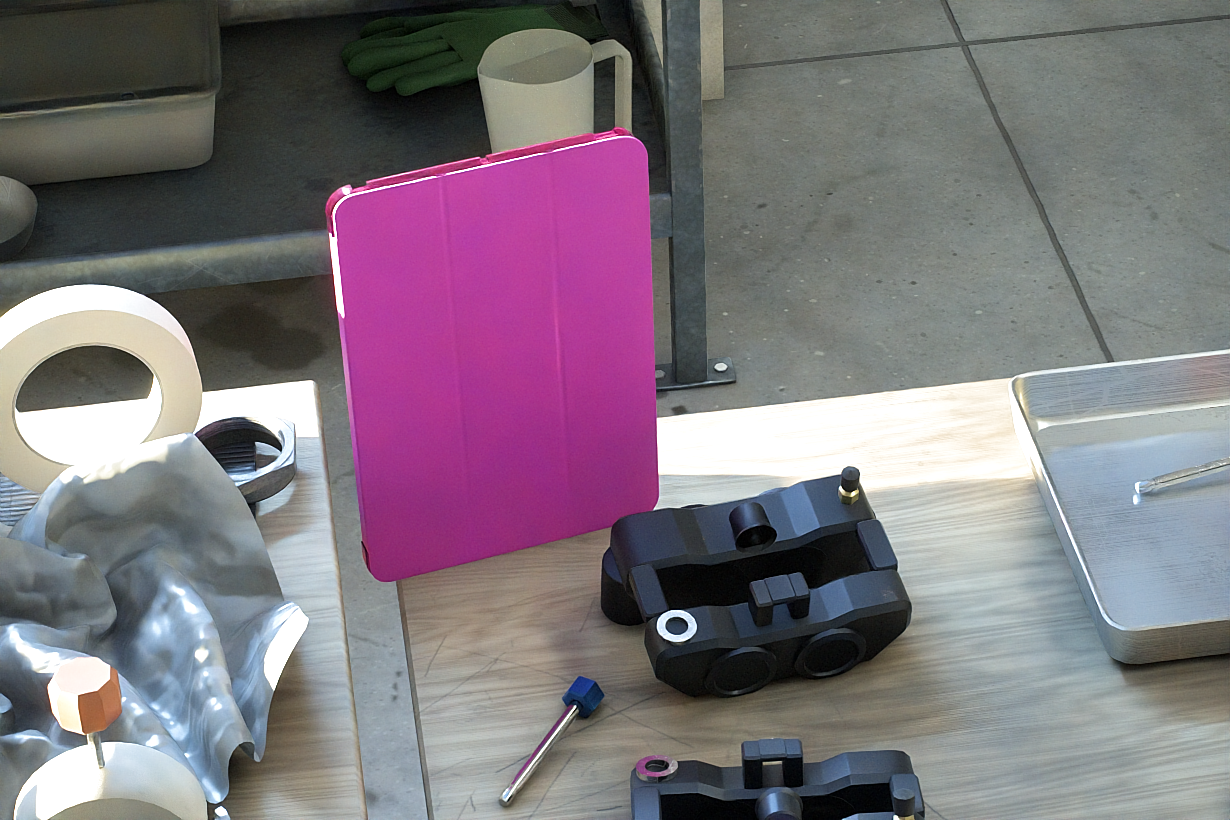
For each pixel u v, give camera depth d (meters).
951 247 3.041
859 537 1.353
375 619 2.623
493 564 1.416
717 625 1.317
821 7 3.429
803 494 1.366
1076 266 3.007
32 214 2.781
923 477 1.456
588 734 1.322
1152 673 1.341
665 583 1.348
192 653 1.238
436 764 1.311
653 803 1.224
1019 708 1.326
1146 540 1.408
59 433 1.406
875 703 1.332
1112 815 1.272
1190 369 1.482
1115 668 1.344
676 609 1.365
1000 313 2.949
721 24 3.228
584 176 1.318
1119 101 3.249
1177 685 1.334
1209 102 3.241
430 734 1.326
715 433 1.489
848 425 1.490
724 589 1.363
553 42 2.989
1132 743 1.306
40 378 2.919
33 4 3.102
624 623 1.377
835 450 1.475
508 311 1.344
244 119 2.953
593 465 1.409
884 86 3.289
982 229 3.065
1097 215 3.078
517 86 2.984
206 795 1.198
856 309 2.962
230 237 2.790
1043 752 1.304
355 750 1.233
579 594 1.397
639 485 1.425
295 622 1.223
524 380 1.369
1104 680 1.338
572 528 1.426
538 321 1.353
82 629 1.254
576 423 1.392
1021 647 1.357
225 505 1.285
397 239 1.304
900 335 2.926
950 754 1.305
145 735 1.191
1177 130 3.199
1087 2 3.417
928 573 1.400
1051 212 3.085
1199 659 1.347
